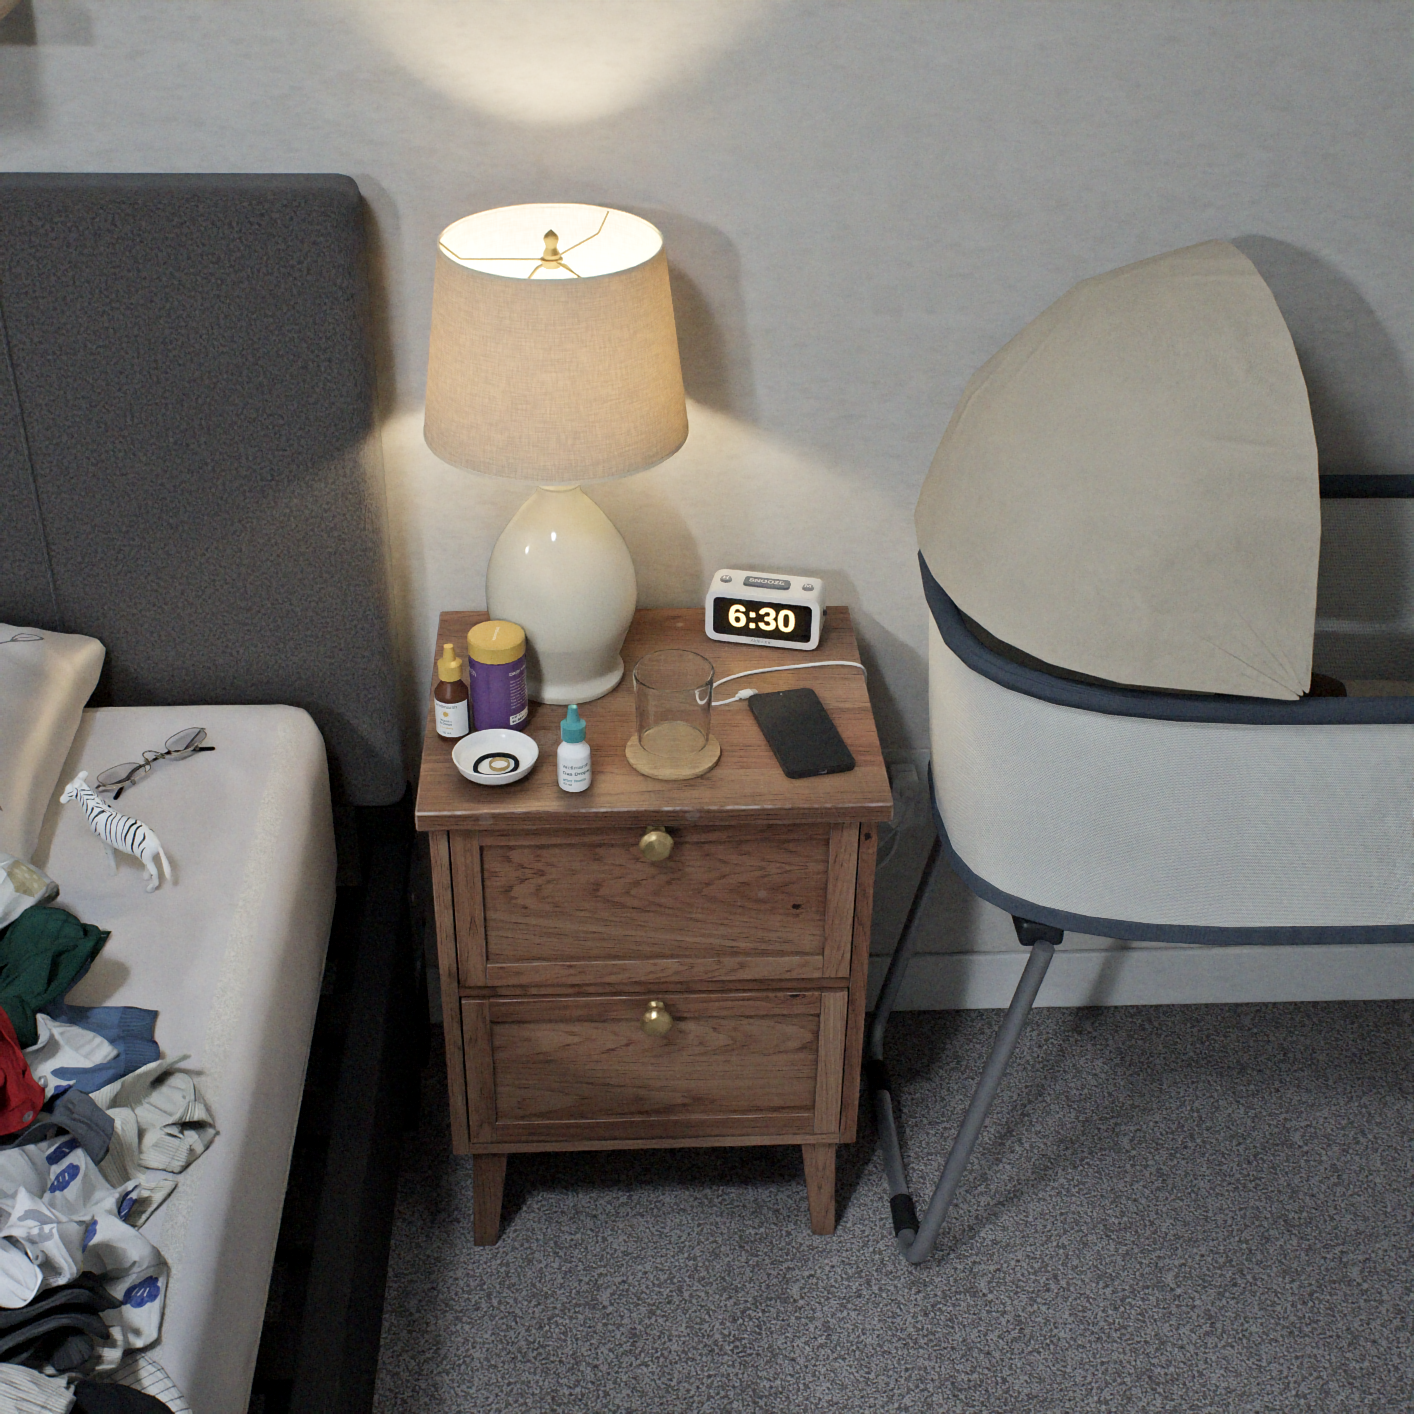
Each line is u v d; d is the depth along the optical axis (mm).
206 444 1992
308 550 2062
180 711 2089
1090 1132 2396
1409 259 2069
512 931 1987
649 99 1935
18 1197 1329
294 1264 1805
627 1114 2131
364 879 2309
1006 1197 2305
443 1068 2473
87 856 1873
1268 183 2016
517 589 1965
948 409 2131
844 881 1966
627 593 2000
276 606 2096
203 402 1968
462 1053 2066
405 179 1965
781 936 2010
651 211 1996
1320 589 2223
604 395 1805
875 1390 2073
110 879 1844
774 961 2017
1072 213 2021
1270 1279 2209
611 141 1955
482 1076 2079
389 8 1877
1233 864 1874
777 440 2139
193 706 2107
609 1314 2152
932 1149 2368
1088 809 1858
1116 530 1691
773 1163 2344
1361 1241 2258
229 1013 1699
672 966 2013
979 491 1803
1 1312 1278
